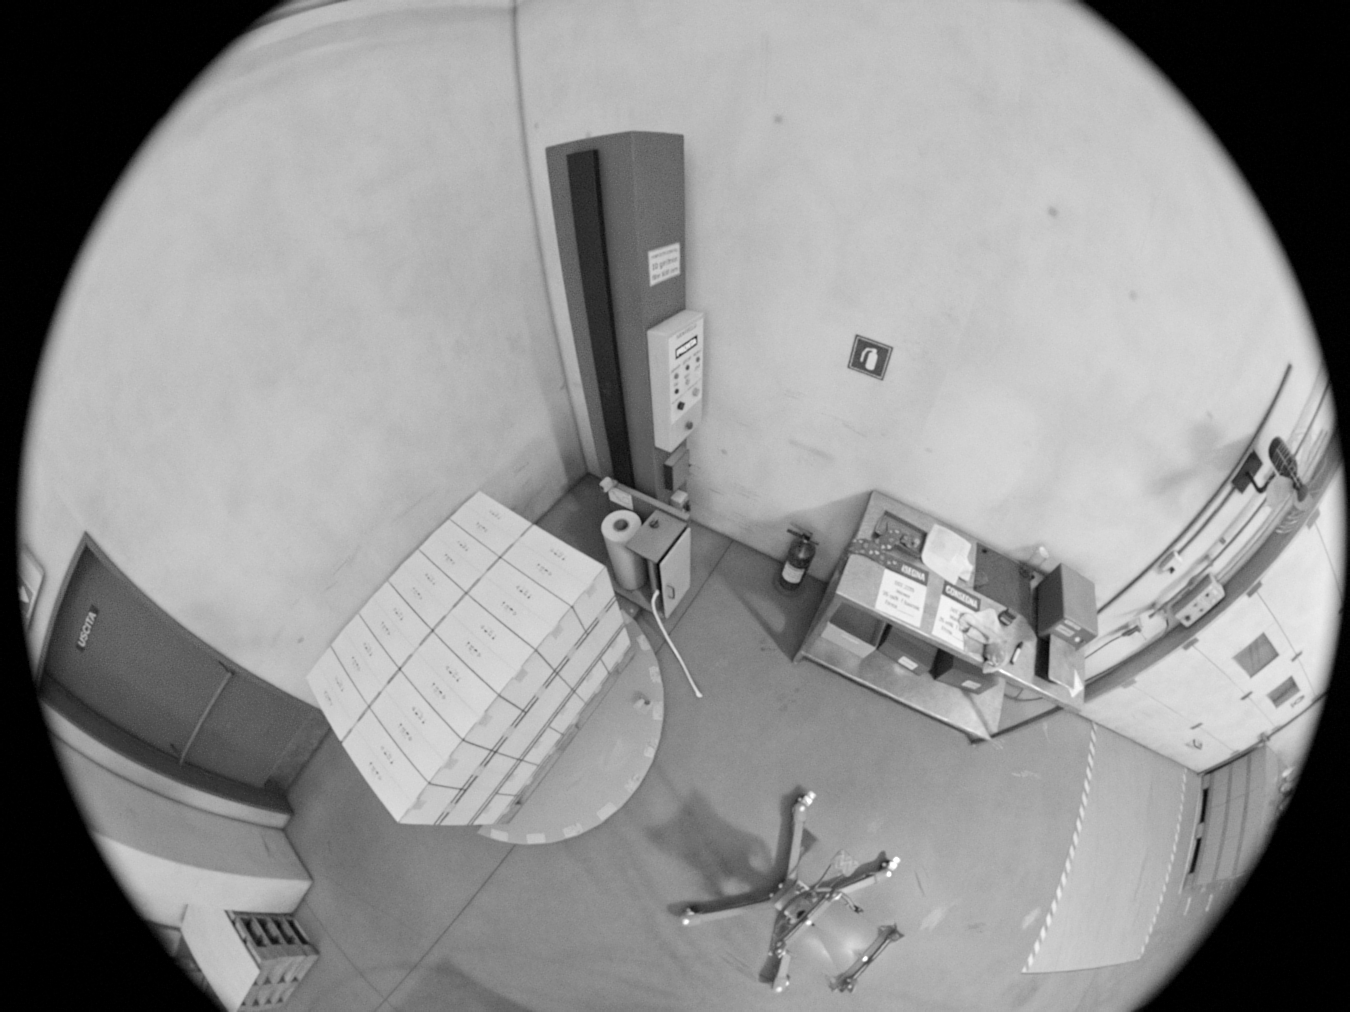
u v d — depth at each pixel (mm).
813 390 1641
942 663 1848
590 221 1044
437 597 1344
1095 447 965
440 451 1884
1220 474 510
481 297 1654
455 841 1492
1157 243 337
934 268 988
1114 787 1259
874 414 1547
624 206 980
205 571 824
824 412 1688
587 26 669
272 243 632
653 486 1994
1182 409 578
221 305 567
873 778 1731
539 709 1406
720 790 1757
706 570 2606
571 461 2960
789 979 1047
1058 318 804
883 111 658
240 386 792
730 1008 951
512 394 2167
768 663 2197
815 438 1817
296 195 594
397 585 1372
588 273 1215
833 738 1897
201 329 530
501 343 1918
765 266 1338
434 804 963
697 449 2328
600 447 2006
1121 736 1480
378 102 576
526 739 1400
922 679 1877
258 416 917
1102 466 980
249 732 1158
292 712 1470
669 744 1918
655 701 2000
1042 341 899
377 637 1223
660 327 1354
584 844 1565
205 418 687
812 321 1411
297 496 1210
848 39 480
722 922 1301
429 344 1537
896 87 562
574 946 1189
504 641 1244
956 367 1188
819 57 585
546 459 2699
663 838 1600
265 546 1110
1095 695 1495
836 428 1710
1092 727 1611
